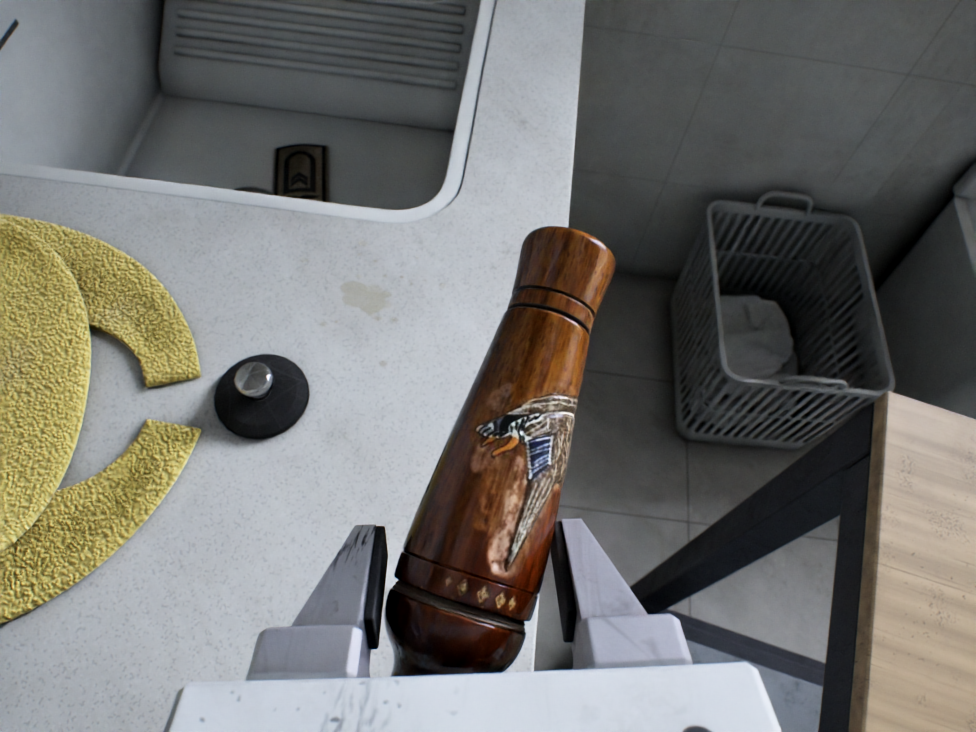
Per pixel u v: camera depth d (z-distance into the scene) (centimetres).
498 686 10.4
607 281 16.6
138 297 40.6
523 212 46.2
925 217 130.1
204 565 34.0
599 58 108.2
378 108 79.2
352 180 75.9
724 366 111.9
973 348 110.7
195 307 40.9
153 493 35.1
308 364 39.6
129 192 44.6
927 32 97.7
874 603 37.9
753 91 110.2
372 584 14.0
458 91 78.2
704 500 132.5
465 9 77.3
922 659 36.6
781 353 136.5
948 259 120.0
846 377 148.0
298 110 80.0
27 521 33.3
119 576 33.4
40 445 35.7
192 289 41.4
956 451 42.7
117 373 38.5
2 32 55.3
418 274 43.2
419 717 10.0
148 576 33.5
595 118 118.7
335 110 79.7
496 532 13.9
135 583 33.3
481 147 48.7
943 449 42.7
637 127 119.4
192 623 32.7
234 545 34.5
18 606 32.0
